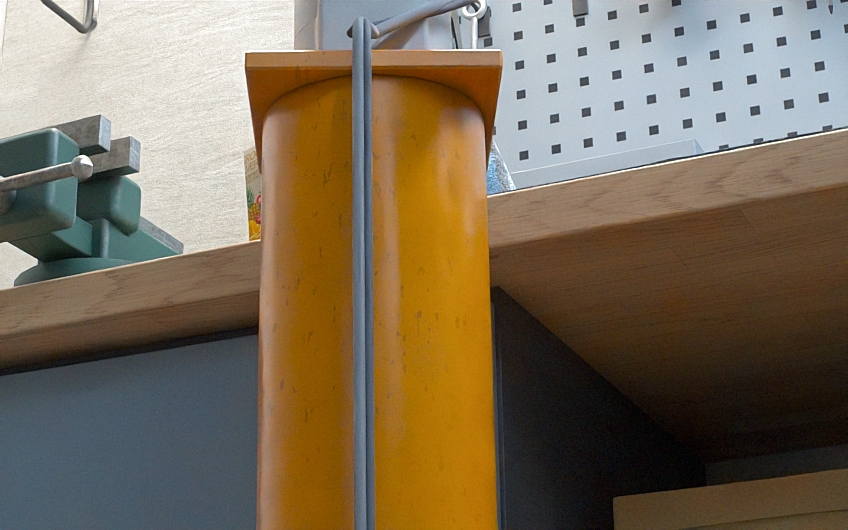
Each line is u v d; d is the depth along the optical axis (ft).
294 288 2.983
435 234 2.998
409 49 3.159
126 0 7.561
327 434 2.852
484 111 3.224
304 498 2.834
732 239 3.919
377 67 3.062
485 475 2.929
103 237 4.593
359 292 2.783
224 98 7.147
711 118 6.133
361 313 2.770
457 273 3.002
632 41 6.370
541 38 6.537
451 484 2.850
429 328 2.928
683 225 3.838
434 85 3.105
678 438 5.472
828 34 6.049
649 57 6.318
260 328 3.069
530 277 4.123
